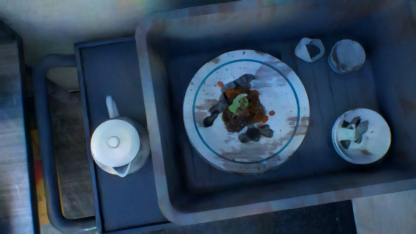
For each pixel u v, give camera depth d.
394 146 0.955
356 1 0.870
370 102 1.000
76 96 1.579
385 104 0.967
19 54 0.977
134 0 0.927
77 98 1.569
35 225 0.936
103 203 0.959
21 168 0.939
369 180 0.841
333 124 0.992
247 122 0.958
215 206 0.809
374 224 1.477
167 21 0.831
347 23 0.966
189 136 0.938
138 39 0.822
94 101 0.986
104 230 0.952
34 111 1.575
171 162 0.868
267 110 0.966
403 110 0.908
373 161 0.908
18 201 0.931
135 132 0.852
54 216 0.906
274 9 0.850
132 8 0.968
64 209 1.535
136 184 0.966
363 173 0.921
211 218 0.785
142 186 0.966
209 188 0.965
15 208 0.929
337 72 0.976
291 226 1.786
